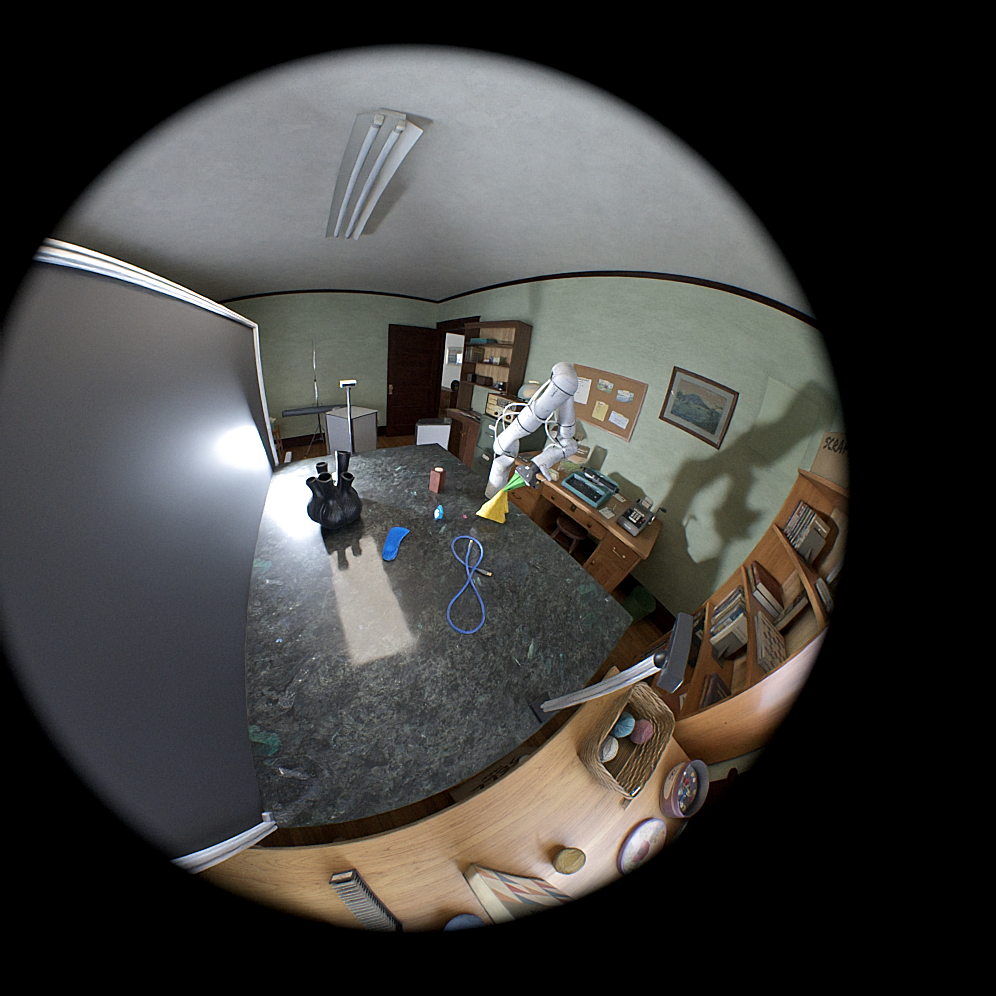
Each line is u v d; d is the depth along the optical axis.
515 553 0.778
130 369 0.161
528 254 1.140
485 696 0.376
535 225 0.738
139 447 0.206
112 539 0.134
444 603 0.605
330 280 2.125
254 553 0.689
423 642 0.502
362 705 0.356
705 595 0.653
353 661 0.445
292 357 2.817
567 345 1.539
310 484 0.752
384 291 2.751
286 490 1.046
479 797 0.198
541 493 1.544
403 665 0.447
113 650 0.079
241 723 0.239
